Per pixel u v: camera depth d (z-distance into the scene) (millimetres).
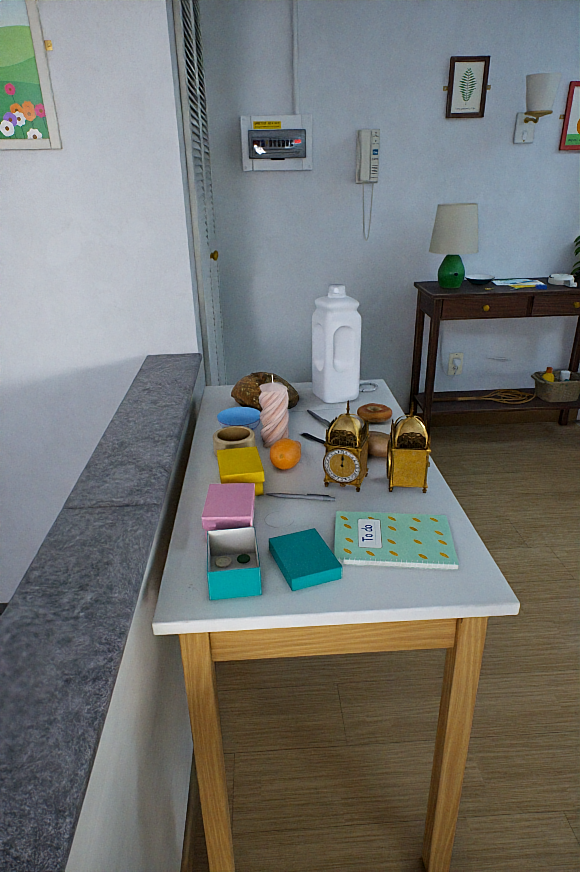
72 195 1637
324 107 2546
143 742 872
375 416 1445
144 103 1553
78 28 1477
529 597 1952
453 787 1078
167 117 1570
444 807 1101
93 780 631
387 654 1738
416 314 2915
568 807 1322
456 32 2458
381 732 1502
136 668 847
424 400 2836
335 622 854
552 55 2514
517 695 1598
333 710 1565
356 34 2440
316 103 2537
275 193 2681
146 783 881
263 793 1364
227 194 2671
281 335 2965
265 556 974
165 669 1071
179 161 1616
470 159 2668
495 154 2665
